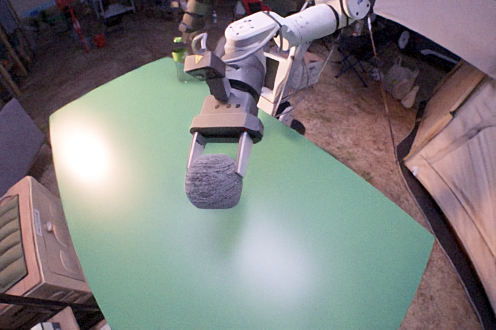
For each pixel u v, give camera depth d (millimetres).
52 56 3562
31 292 385
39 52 4148
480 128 848
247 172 555
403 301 330
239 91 305
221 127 289
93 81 2371
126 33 3837
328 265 400
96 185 518
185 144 618
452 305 768
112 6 5553
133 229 445
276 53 2037
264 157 588
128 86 856
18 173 948
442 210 1130
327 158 589
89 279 359
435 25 818
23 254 434
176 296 359
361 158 1517
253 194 514
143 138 635
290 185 531
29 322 428
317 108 1906
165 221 463
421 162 1317
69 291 532
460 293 801
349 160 1503
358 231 446
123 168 558
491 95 760
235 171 272
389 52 3347
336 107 1933
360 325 313
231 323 330
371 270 385
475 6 654
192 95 785
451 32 775
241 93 301
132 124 681
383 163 1488
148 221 461
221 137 325
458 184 1009
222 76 261
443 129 1116
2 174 814
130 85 860
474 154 900
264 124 677
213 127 294
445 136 1109
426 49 2865
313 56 2013
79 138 642
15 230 476
